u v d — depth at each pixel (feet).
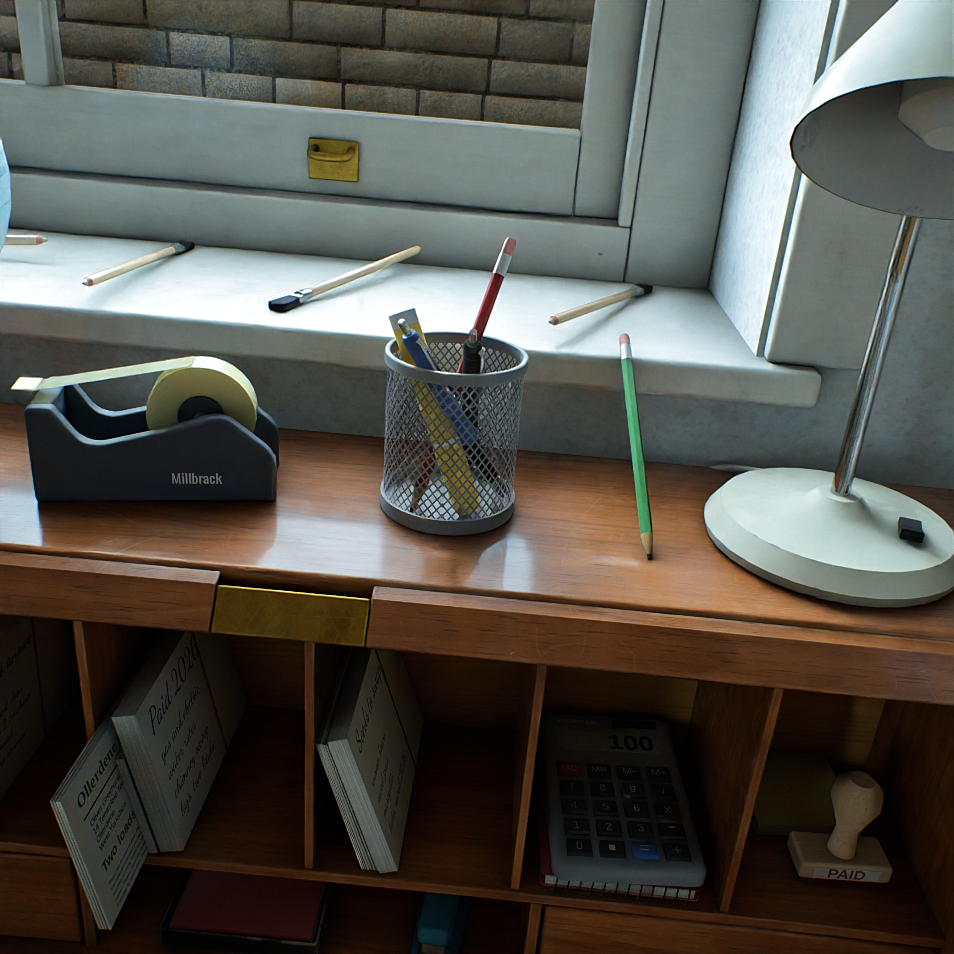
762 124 2.303
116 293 2.238
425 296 2.431
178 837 2.028
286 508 1.836
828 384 2.175
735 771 1.978
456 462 1.722
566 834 2.064
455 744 2.422
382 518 1.828
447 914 2.100
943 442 2.216
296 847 2.085
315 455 2.072
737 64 2.506
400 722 2.262
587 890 2.037
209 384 1.795
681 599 1.638
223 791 2.219
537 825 2.193
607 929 2.046
